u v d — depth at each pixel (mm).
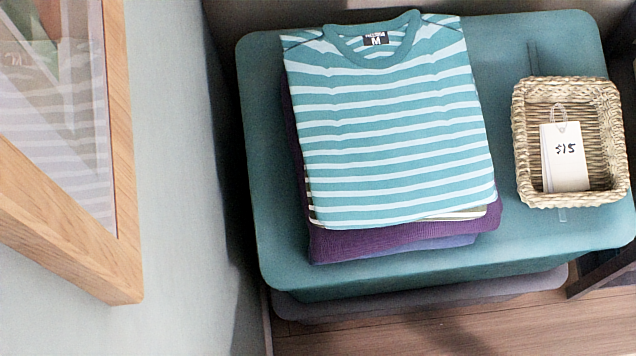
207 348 894
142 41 705
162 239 697
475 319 1927
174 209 776
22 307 351
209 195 1066
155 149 711
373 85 1103
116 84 506
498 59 1284
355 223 1052
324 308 1516
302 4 1298
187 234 840
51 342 383
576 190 1240
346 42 1112
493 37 1290
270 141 1198
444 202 1078
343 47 1106
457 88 1118
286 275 1158
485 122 1259
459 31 1141
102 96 483
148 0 759
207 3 1255
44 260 371
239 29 1347
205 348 879
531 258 1230
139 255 503
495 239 1223
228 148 1416
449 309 1921
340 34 1112
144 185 645
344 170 1063
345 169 1064
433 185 1083
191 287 828
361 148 1078
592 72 1301
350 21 1374
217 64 1384
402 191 1078
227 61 1452
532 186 1177
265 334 1762
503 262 1225
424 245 1167
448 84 1117
